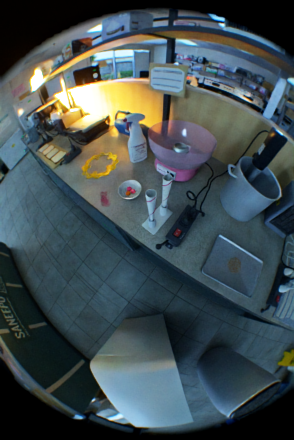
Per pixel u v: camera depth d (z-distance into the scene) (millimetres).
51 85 1271
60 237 1375
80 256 1305
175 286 1232
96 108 820
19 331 391
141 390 230
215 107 445
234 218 532
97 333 975
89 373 563
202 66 2856
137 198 560
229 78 2644
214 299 1072
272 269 444
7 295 584
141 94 567
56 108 762
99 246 1363
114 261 1309
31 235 1351
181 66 295
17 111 1012
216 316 1094
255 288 415
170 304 1157
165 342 503
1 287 564
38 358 313
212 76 3156
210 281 434
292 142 306
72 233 1405
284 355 597
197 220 528
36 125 852
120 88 567
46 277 1159
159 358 356
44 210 1515
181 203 557
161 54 2738
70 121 734
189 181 608
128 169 628
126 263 1308
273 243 495
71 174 618
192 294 1199
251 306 385
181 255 471
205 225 521
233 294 411
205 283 431
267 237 507
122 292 1187
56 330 886
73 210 1527
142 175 613
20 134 1646
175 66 305
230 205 504
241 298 403
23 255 1220
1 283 601
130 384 247
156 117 684
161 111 627
